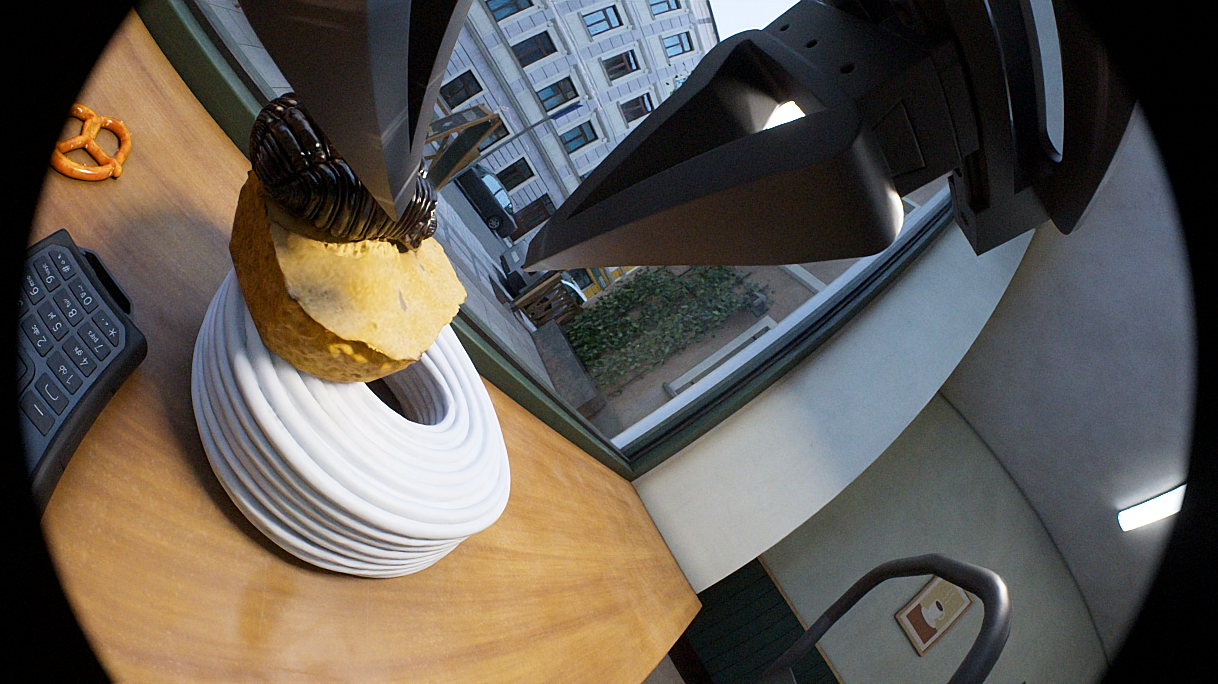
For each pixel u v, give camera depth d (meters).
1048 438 0.889
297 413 0.066
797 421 0.723
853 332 0.770
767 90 0.053
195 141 0.073
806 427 0.707
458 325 0.311
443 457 0.119
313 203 0.055
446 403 0.161
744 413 0.787
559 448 0.462
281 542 0.065
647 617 0.319
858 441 0.636
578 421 0.551
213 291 0.083
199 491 0.051
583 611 0.225
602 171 0.067
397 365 0.089
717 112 0.053
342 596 0.082
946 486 1.538
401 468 0.093
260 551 0.062
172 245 0.061
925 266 0.757
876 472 1.849
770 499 0.658
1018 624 0.686
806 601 1.616
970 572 0.147
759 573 1.836
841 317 0.747
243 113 0.101
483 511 0.123
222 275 0.091
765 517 0.642
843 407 0.691
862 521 1.731
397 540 0.084
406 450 0.103
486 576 0.166
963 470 1.515
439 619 0.115
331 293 0.068
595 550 0.335
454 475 0.118
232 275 0.063
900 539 1.540
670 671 1.377
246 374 0.057
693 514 0.707
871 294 0.755
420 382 0.173
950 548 1.315
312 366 0.071
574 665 0.165
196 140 0.073
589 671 0.170
